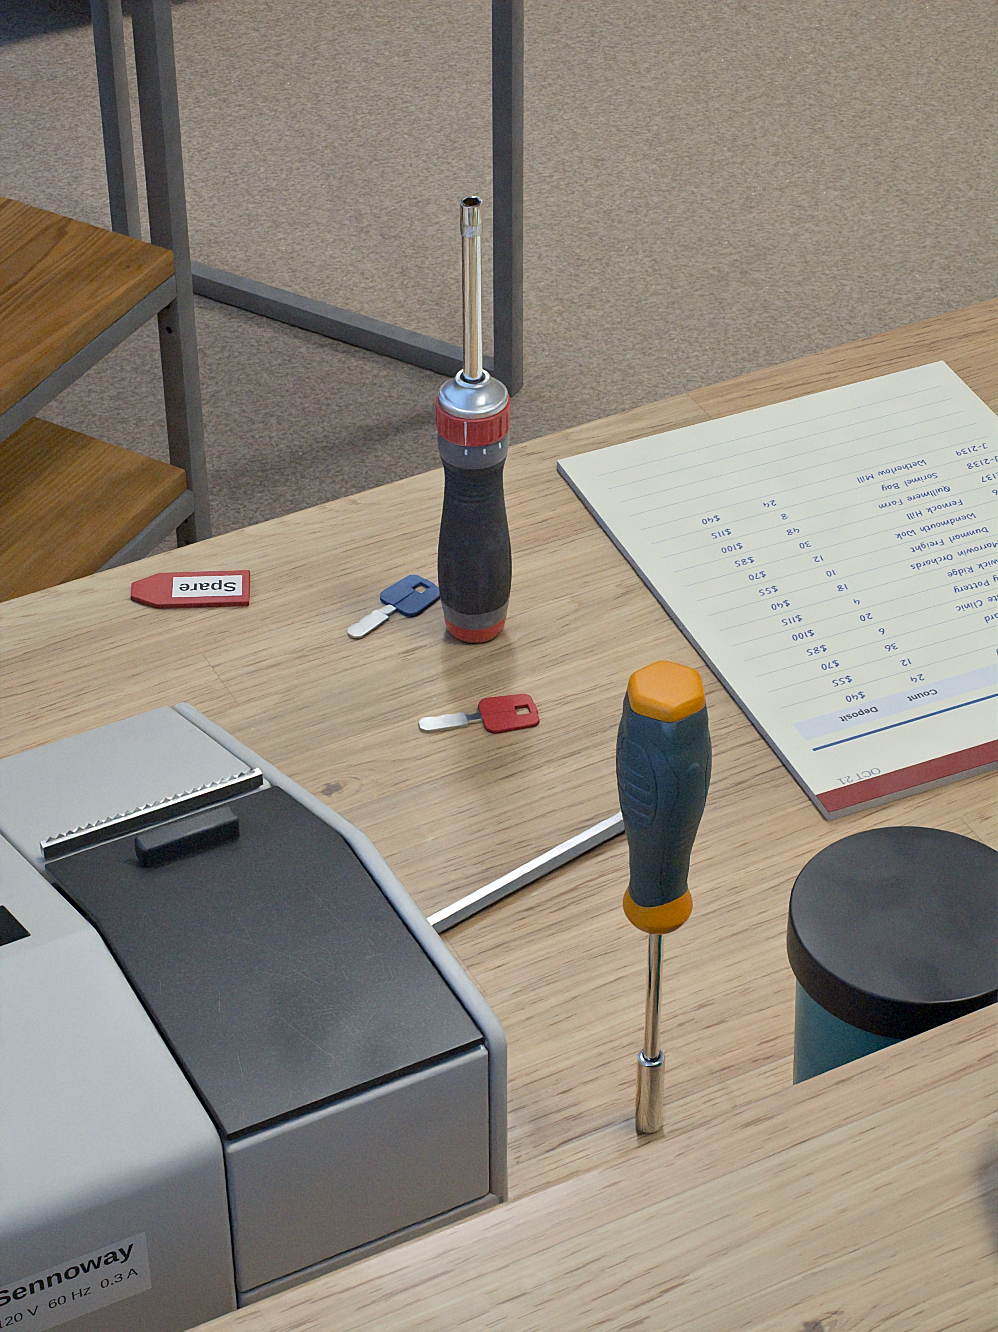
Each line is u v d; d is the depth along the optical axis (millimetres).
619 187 3490
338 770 1336
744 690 1369
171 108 2426
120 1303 1058
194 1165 1035
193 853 1157
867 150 3553
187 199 3473
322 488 3048
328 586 1436
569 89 3665
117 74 3202
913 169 3519
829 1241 891
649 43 3752
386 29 3782
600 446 1521
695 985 1235
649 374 3200
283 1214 1072
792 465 1500
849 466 1499
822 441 1515
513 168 2996
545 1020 1220
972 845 1058
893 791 1316
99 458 2651
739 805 1318
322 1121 1053
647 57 3725
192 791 1200
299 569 1446
